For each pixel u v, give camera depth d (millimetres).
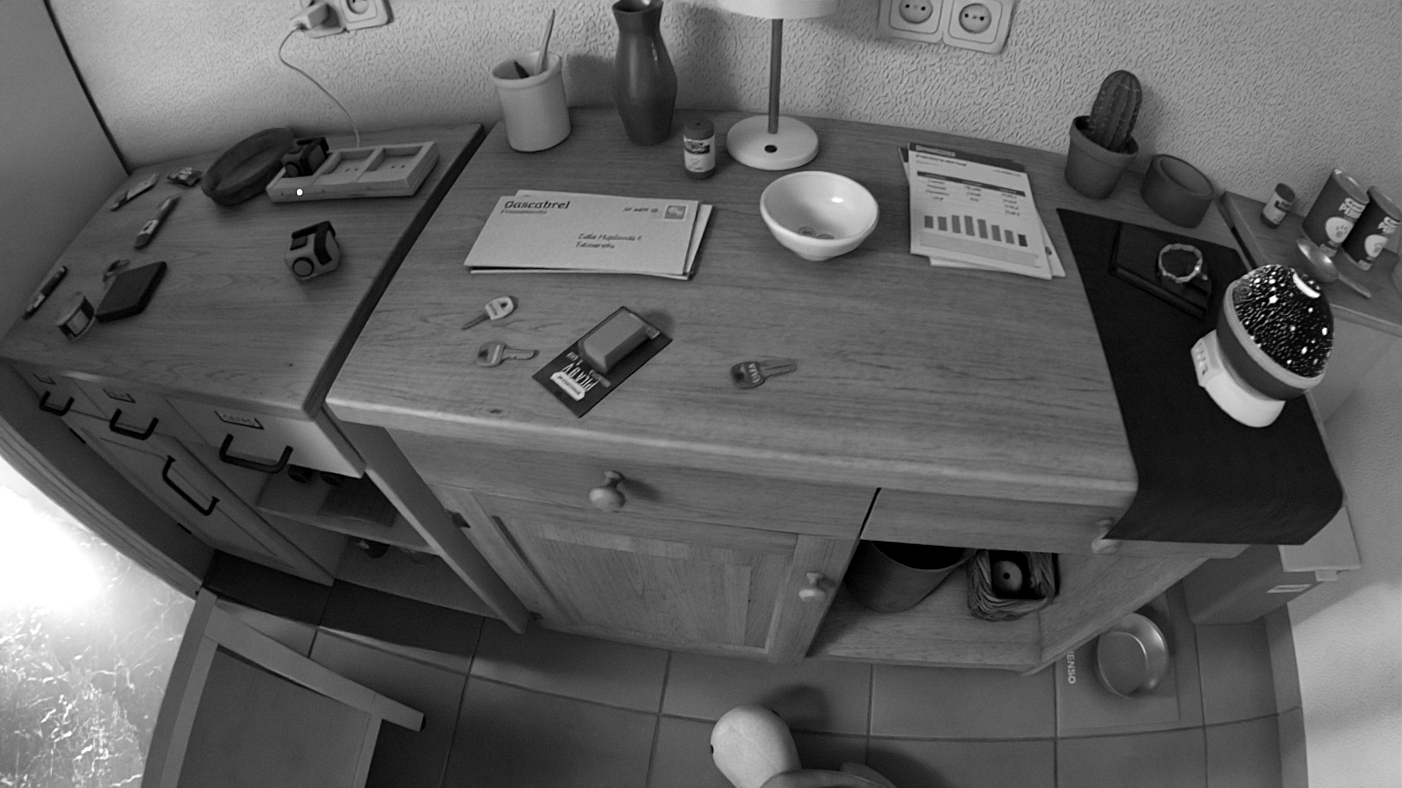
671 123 757
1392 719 650
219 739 847
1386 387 841
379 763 1055
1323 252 642
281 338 590
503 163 718
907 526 607
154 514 1103
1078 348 536
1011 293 577
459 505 726
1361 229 605
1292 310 399
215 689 903
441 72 774
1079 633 940
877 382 516
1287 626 1058
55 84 661
